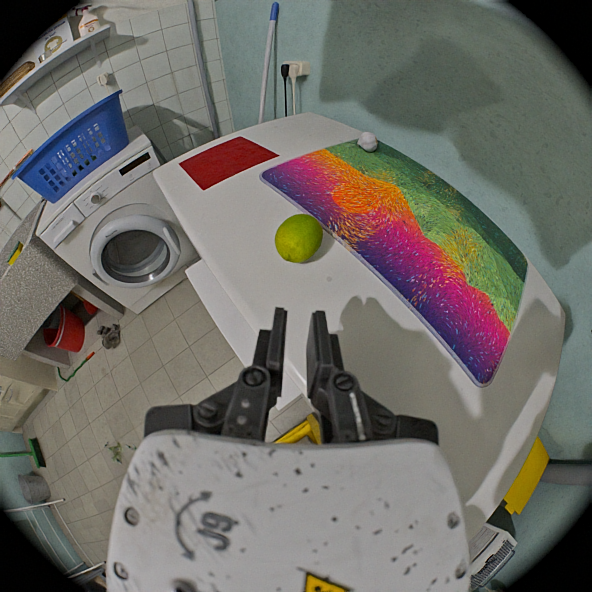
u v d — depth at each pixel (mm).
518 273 274
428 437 62
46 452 593
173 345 1076
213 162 410
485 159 330
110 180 541
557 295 297
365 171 378
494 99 199
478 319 238
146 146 555
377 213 321
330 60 431
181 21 365
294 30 382
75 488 535
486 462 150
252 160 403
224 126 1145
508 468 135
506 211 360
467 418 184
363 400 71
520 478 327
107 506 549
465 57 168
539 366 197
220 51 662
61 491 466
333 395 72
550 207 233
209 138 1152
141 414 890
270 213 326
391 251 287
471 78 203
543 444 388
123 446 786
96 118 360
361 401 70
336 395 72
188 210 338
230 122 1145
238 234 307
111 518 505
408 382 213
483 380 200
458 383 206
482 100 226
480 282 265
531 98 117
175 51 521
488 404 188
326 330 100
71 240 552
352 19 251
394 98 410
